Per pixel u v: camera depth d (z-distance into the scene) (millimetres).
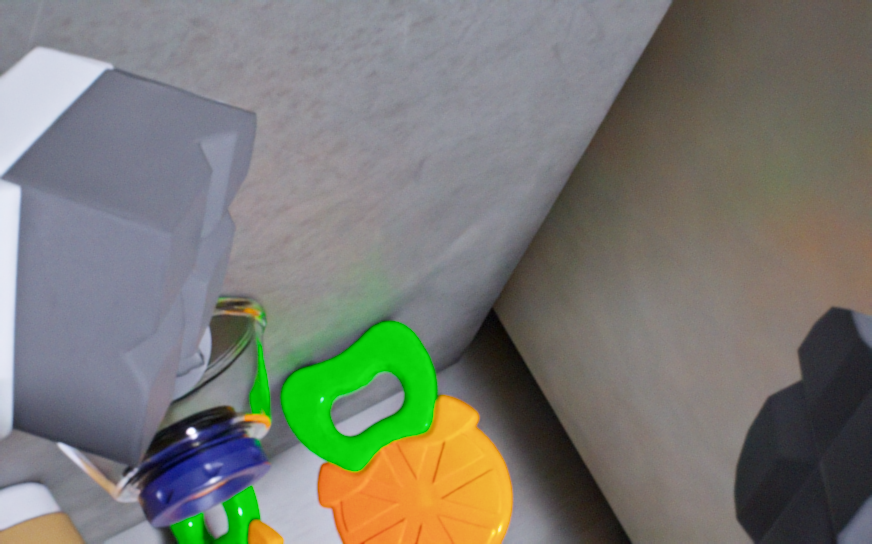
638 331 483
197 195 53
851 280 327
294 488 611
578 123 354
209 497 344
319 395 448
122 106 57
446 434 438
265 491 608
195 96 61
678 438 493
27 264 52
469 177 345
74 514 480
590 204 472
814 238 336
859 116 291
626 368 512
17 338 55
